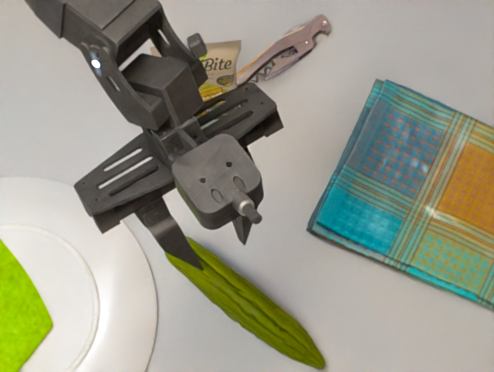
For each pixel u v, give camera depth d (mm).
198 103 912
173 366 1254
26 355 1228
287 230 1291
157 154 945
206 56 1158
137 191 925
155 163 942
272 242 1287
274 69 1324
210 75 1183
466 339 1260
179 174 866
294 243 1287
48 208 1279
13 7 1358
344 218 1278
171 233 957
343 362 1255
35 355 1237
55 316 1247
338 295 1273
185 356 1257
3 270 1257
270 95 1329
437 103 1309
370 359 1255
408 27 1349
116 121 1322
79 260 1259
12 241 1268
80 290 1254
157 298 1273
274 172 1307
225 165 866
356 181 1288
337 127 1319
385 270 1279
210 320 1267
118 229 1282
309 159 1310
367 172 1291
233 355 1257
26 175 1307
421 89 1330
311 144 1315
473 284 1258
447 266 1265
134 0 882
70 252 1264
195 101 910
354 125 1320
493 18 1351
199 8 1356
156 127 894
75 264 1261
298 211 1296
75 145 1316
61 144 1316
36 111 1326
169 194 1301
